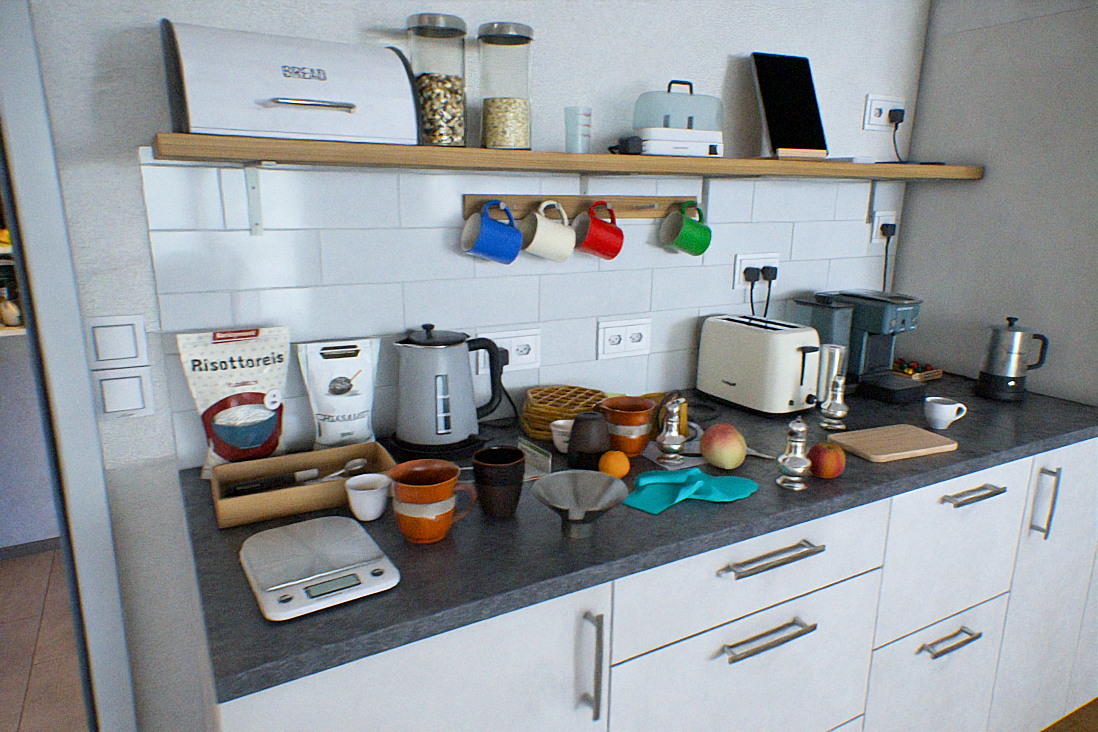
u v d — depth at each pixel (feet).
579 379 5.395
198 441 4.157
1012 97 5.907
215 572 3.065
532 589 2.993
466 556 3.210
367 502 3.476
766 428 4.994
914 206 6.707
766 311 6.077
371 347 4.326
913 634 4.679
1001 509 4.890
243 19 3.843
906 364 6.394
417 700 2.886
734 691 3.890
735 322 5.471
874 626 4.436
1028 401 5.747
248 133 3.352
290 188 4.106
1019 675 5.553
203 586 2.960
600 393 4.984
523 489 3.926
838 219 6.416
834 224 6.404
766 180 5.902
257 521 3.509
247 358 3.955
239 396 3.931
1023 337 5.601
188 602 4.355
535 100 4.760
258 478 3.927
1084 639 5.993
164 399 4.046
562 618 3.174
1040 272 5.858
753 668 3.930
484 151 3.895
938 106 6.426
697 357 5.941
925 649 4.740
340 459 4.117
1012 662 5.451
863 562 4.233
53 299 3.540
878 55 6.246
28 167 3.387
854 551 4.165
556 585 3.053
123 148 3.706
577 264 5.166
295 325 4.282
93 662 3.998
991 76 6.028
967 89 6.201
